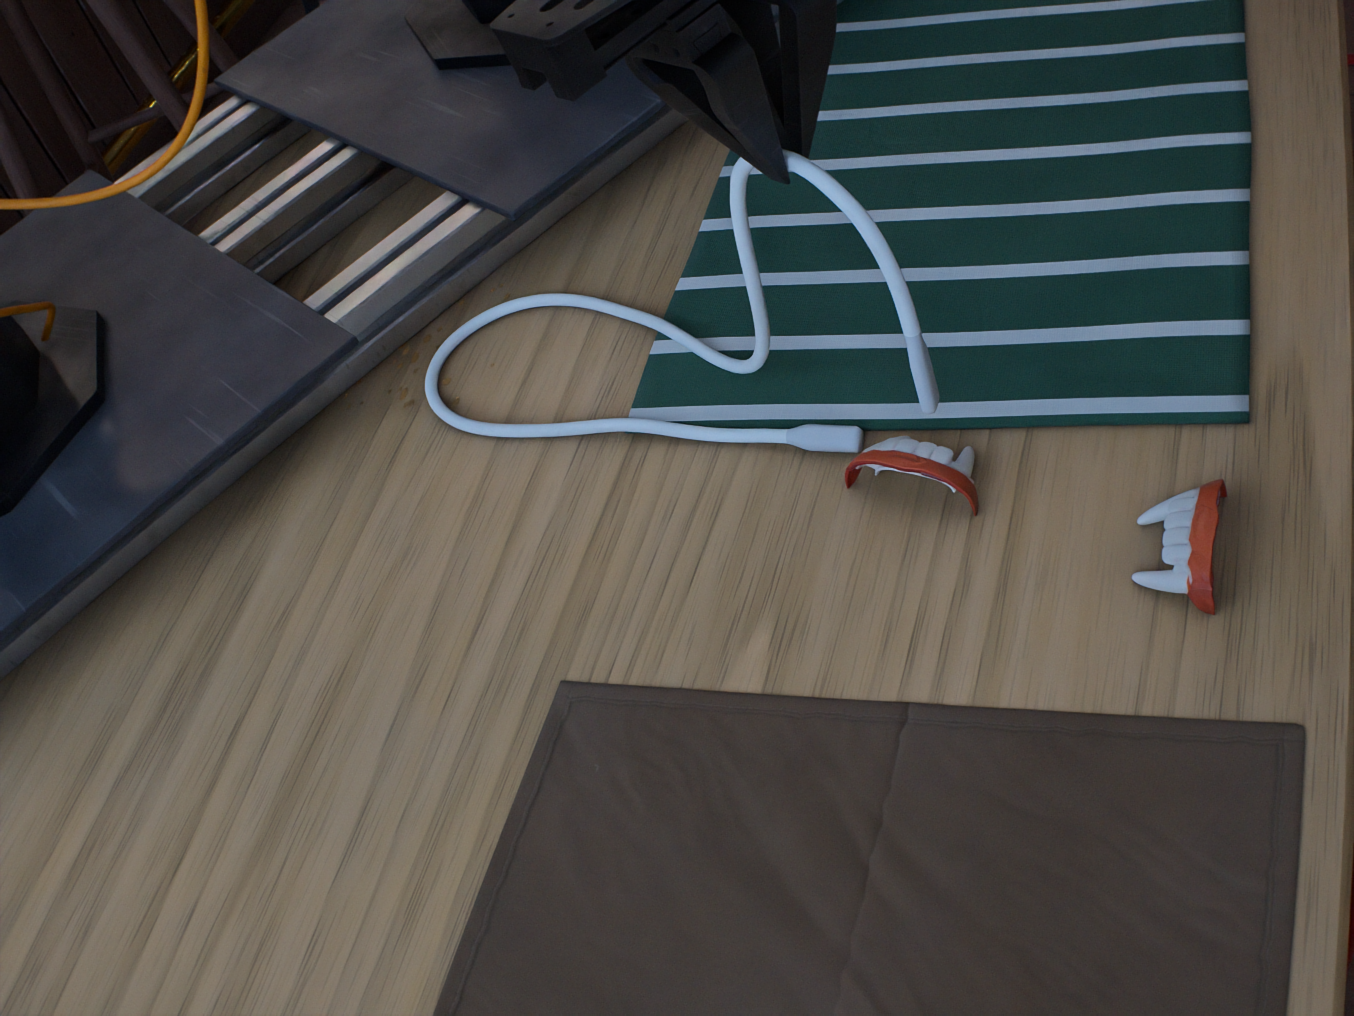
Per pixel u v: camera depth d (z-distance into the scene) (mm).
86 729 742
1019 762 587
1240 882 528
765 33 560
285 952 622
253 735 708
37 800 719
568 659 686
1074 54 886
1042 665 614
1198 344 702
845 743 615
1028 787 578
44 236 1004
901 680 629
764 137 550
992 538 664
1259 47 847
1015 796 577
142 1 2683
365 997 597
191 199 1044
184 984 624
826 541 690
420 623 726
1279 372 681
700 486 735
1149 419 680
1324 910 512
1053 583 639
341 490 807
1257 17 867
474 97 952
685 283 836
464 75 976
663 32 511
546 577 723
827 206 849
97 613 798
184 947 637
